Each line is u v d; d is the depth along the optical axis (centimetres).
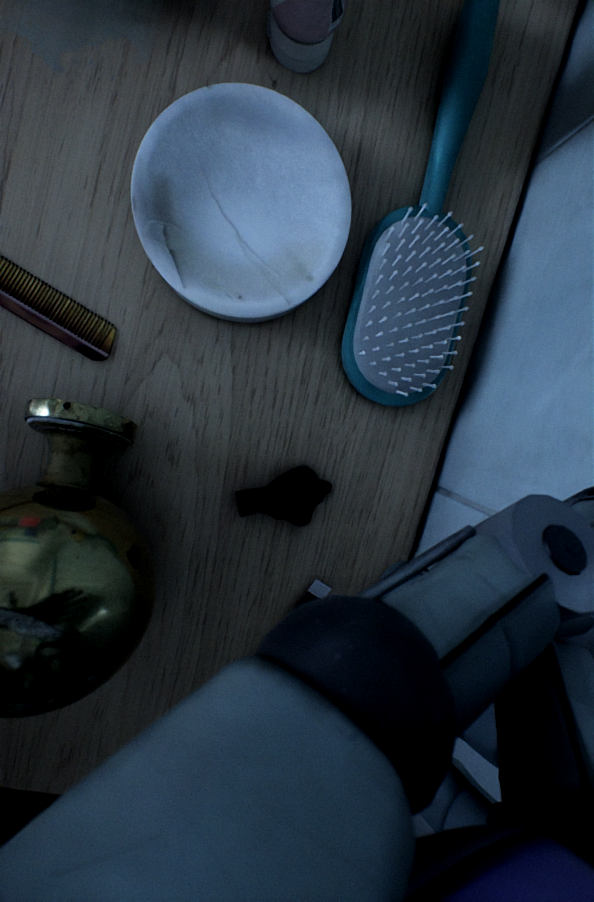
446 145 24.1
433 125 25.4
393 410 27.2
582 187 22.0
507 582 5.6
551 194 24.5
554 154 25.2
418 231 24.4
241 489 26.6
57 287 23.8
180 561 26.6
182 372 25.3
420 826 21.7
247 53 23.6
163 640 27.1
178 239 22.9
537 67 25.8
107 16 22.5
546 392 20.8
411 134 25.3
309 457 26.9
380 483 27.7
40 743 26.9
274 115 22.5
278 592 27.7
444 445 29.1
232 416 26.0
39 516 18.1
